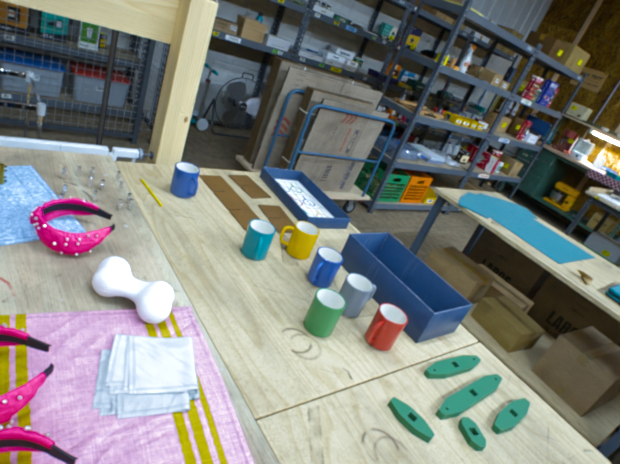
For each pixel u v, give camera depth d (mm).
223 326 922
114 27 1300
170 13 1363
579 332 2274
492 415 983
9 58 3072
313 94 2987
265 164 3233
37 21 3313
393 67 3680
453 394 973
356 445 782
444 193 2469
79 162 1216
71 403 617
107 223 1019
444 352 1130
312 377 887
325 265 1143
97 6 1246
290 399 818
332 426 799
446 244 3939
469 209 2364
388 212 4113
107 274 792
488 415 978
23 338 627
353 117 3094
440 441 861
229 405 710
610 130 6055
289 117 3157
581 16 6307
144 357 715
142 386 668
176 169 1295
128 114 3700
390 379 966
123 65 3460
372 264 1228
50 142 1339
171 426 642
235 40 3768
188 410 672
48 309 745
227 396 724
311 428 779
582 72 6310
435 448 841
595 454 992
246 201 1475
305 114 3047
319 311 970
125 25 1313
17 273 789
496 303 2497
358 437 799
